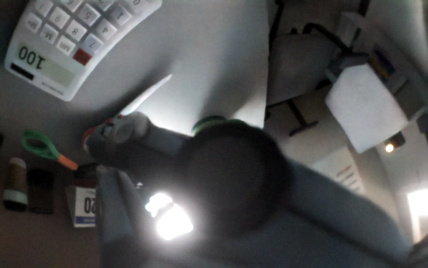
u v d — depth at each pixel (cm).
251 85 23.9
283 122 158.7
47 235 21.1
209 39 14.3
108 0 6.0
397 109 32.9
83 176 25.8
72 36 6.6
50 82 8.3
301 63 58.1
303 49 50.9
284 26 82.3
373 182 107.3
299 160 141.7
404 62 39.9
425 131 34.6
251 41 15.9
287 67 59.2
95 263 32.5
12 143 10.1
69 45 7.0
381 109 41.9
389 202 90.6
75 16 5.5
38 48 5.0
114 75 13.7
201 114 26.9
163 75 16.7
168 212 11.7
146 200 10.1
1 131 7.0
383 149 104.4
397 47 44.0
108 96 15.8
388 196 93.6
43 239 18.9
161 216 10.9
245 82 22.8
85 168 26.4
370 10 48.2
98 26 7.3
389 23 38.1
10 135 9.0
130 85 16.0
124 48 11.6
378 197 99.4
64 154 20.4
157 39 12.3
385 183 100.2
